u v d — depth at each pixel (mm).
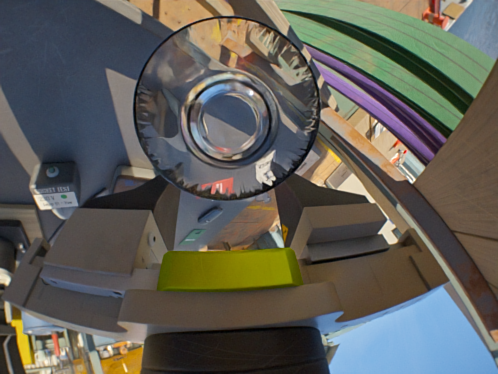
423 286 57
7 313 135
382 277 62
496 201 108
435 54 137
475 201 148
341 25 233
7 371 73
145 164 302
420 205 346
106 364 2141
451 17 1598
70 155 217
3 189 177
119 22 144
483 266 208
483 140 90
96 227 61
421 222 339
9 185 180
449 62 129
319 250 72
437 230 313
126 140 252
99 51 154
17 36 92
